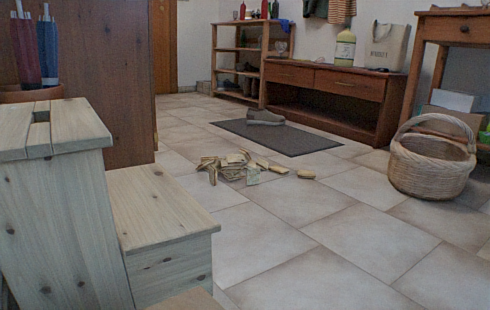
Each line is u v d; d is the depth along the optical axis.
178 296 0.421
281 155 1.581
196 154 1.544
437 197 1.120
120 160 1.250
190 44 3.231
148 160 1.327
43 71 0.811
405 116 1.539
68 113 0.525
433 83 1.653
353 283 0.723
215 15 3.260
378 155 1.647
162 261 0.558
